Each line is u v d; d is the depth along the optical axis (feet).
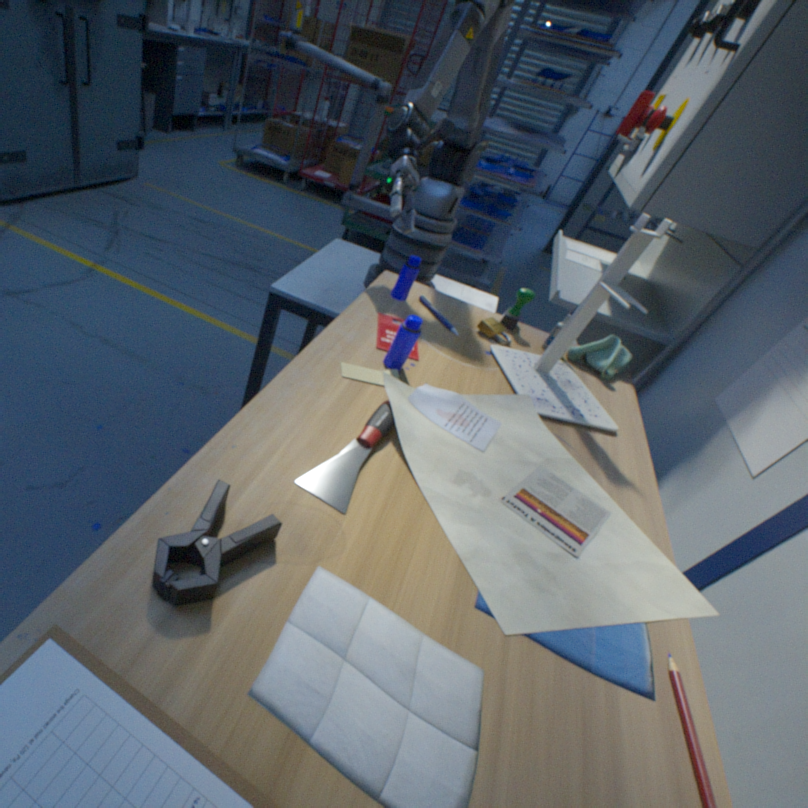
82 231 9.936
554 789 1.003
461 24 2.623
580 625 1.326
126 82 11.275
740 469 1.893
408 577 1.337
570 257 3.940
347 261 4.924
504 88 11.421
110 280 8.583
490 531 1.531
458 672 1.154
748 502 1.771
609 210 14.783
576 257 3.979
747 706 1.391
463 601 1.313
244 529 1.246
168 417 6.136
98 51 10.249
